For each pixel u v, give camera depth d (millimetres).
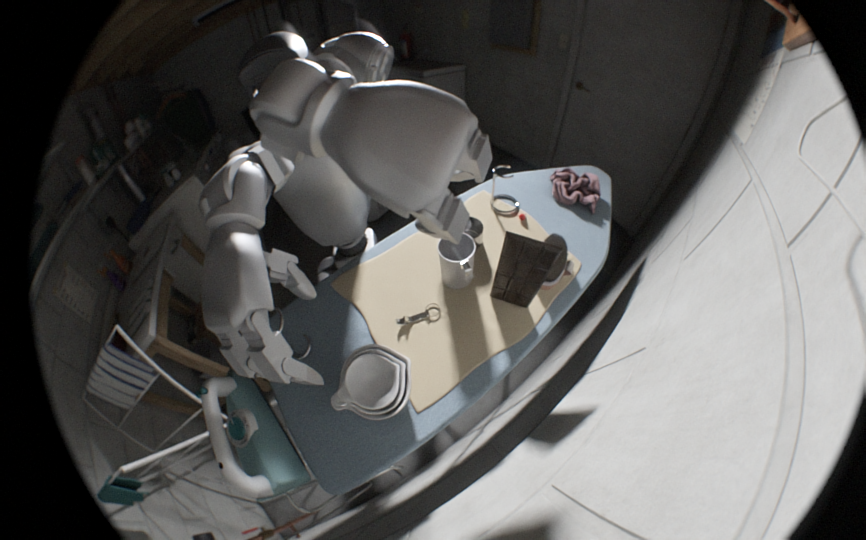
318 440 284
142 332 329
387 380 316
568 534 79
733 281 120
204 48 950
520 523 124
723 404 63
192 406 630
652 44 675
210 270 125
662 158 1114
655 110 960
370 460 275
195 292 1061
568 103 1449
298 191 383
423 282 445
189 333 912
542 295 426
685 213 452
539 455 237
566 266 435
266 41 169
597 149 1507
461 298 426
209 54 1069
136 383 237
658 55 698
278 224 1790
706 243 227
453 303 421
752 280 91
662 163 1133
